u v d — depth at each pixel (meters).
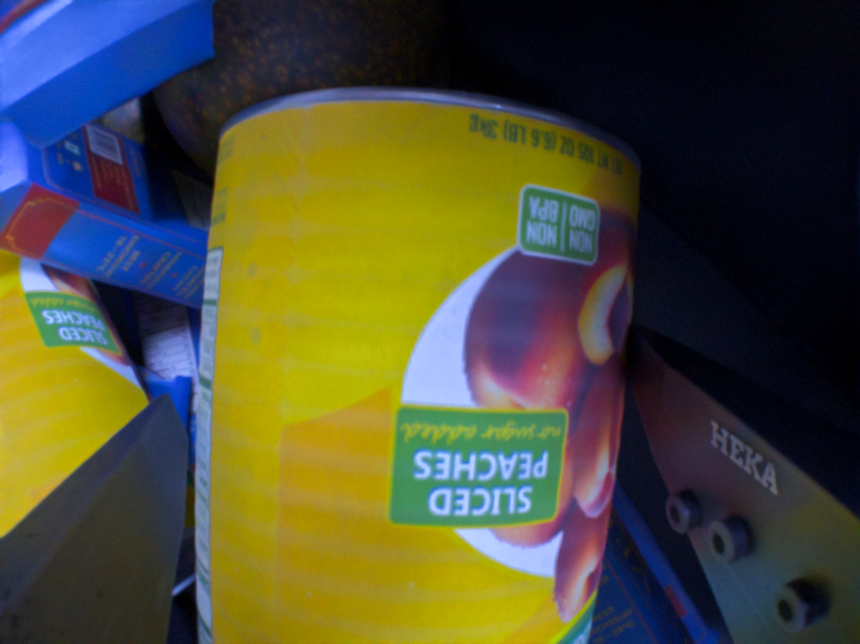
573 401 0.087
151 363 0.193
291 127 0.083
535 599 0.086
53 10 0.076
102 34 0.080
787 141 0.096
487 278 0.080
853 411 0.198
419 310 0.079
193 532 0.114
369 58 0.122
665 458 0.090
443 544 0.080
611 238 0.091
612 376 0.094
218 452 0.091
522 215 0.081
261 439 0.085
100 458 0.081
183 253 0.141
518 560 0.084
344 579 0.080
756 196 0.127
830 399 0.199
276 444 0.083
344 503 0.080
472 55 0.193
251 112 0.088
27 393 0.106
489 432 0.081
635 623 0.135
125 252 0.130
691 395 0.079
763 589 0.067
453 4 0.159
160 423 0.093
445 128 0.078
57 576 0.062
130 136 0.150
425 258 0.079
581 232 0.086
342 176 0.080
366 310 0.079
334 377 0.080
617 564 0.139
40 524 0.067
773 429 0.066
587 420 0.089
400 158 0.079
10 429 0.100
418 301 0.079
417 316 0.079
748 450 0.067
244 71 0.116
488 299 0.080
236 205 0.090
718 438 0.074
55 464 0.101
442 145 0.078
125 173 0.133
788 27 0.068
